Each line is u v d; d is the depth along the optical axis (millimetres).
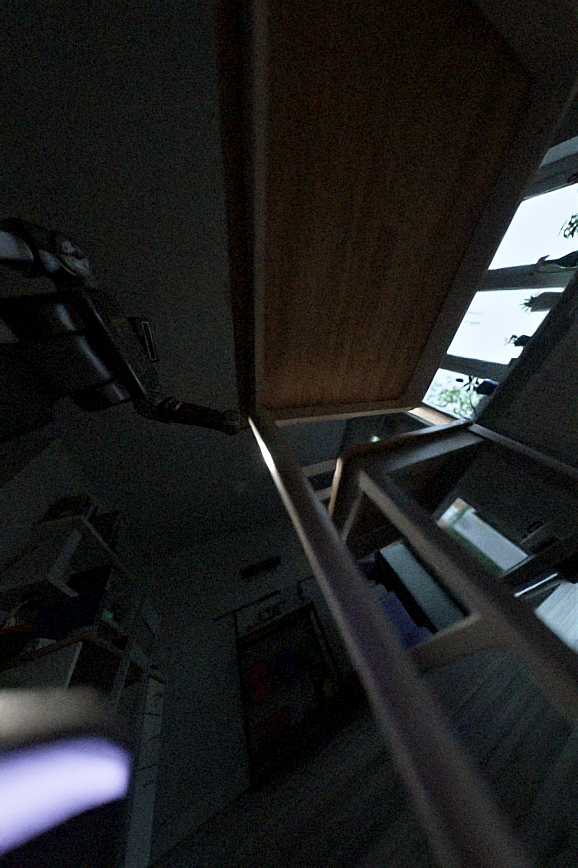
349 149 343
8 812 51
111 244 1244
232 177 310
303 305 450
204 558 3019
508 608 181
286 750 1736
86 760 71
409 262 490
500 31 333
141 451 2028
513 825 283
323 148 331
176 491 2468
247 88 254
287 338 477
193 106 1095
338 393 630
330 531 242
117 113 1024
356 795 582
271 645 2290
